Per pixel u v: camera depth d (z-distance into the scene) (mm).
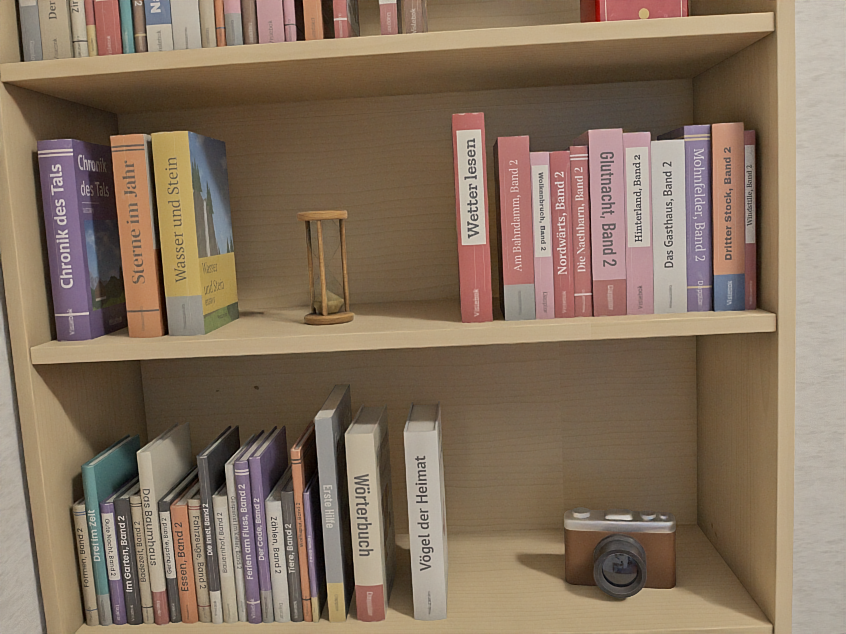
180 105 1043
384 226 1089
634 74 988
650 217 829
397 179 1080
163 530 901
